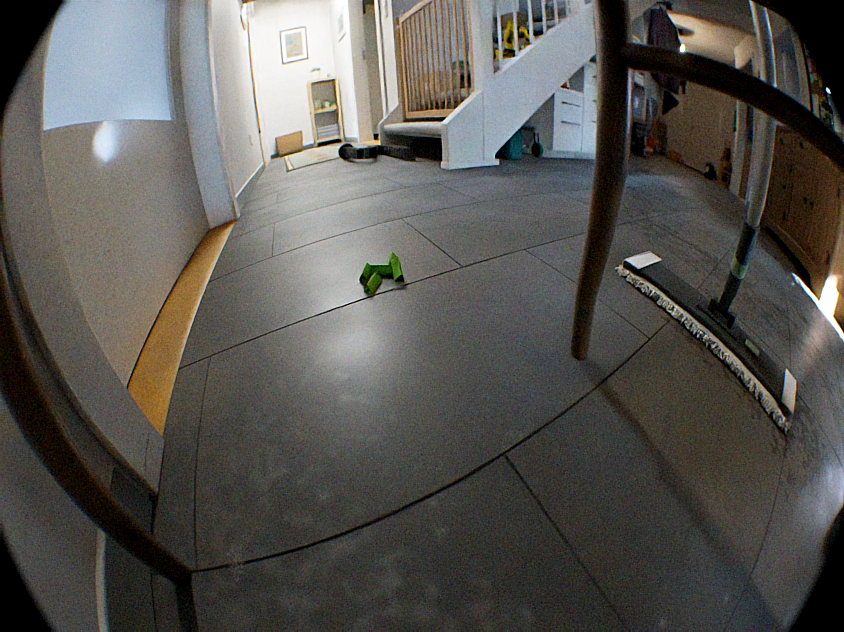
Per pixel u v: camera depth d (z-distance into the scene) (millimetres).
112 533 75
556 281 461
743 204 1773
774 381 192
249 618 134
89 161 205
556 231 629
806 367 188
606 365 312
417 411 292
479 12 859
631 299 410
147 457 205
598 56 143
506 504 211
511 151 1403
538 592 152
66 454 52
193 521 189
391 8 1412
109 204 290
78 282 206
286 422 286
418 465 247
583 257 247
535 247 564
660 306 391
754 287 423
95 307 249
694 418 228
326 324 413
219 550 174
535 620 136
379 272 505
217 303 494
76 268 201
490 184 985
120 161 313
